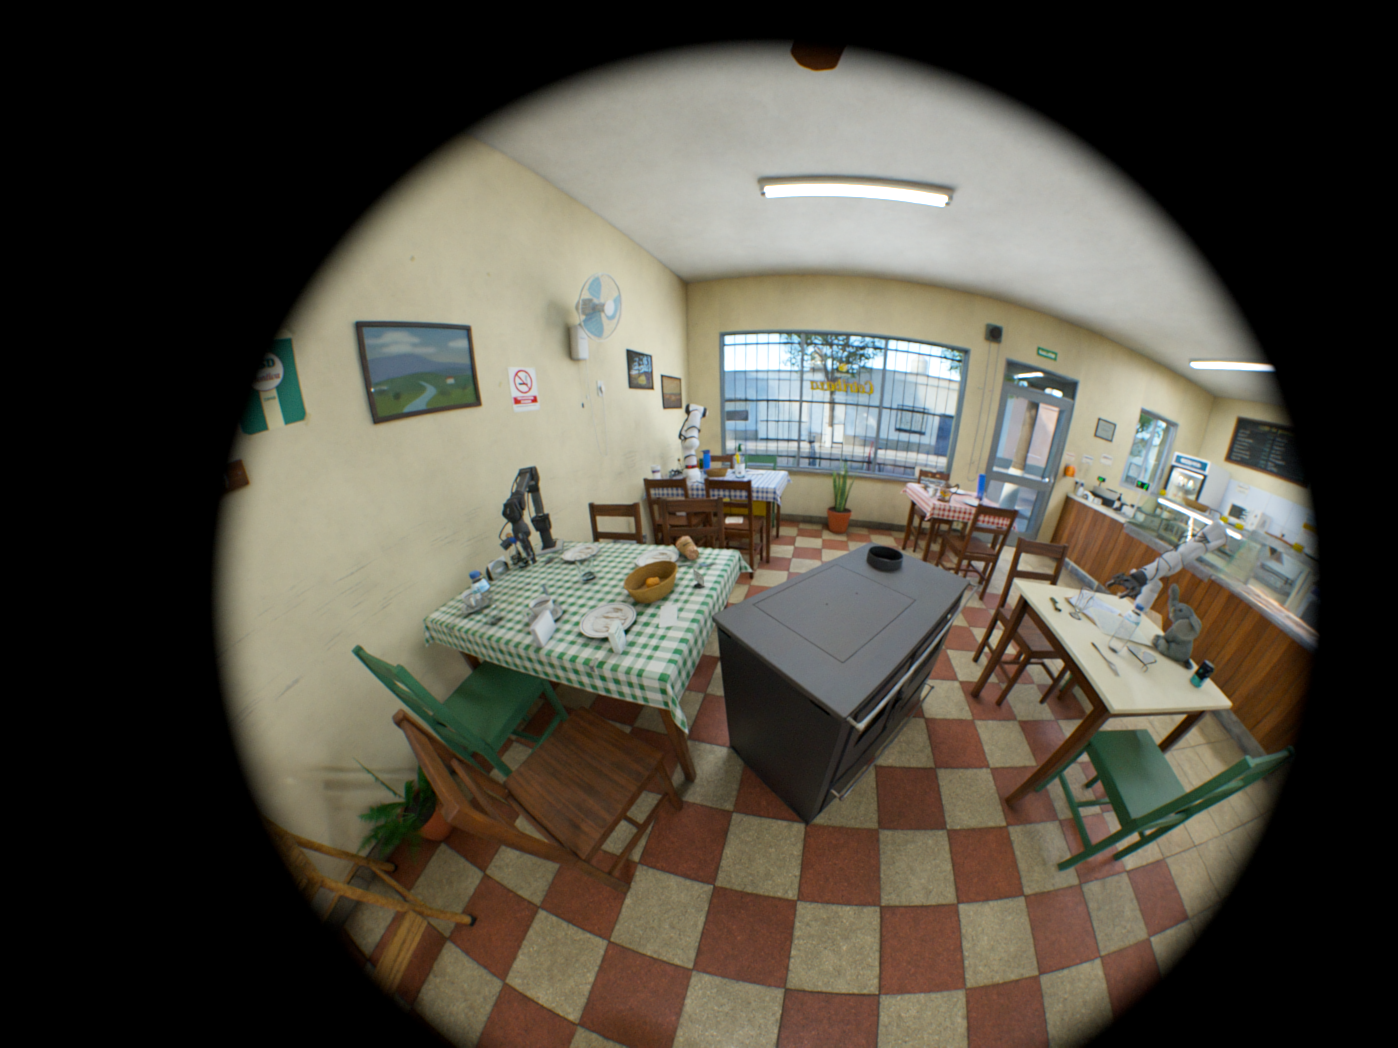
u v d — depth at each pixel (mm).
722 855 962
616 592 1121
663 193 1156
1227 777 286
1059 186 589
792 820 1087
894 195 1075
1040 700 1496
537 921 649
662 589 1065
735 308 2806
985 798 1084
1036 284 1655
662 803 964
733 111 576
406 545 867
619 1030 417
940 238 1476
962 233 1335
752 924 753
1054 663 1775
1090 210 630
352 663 650
